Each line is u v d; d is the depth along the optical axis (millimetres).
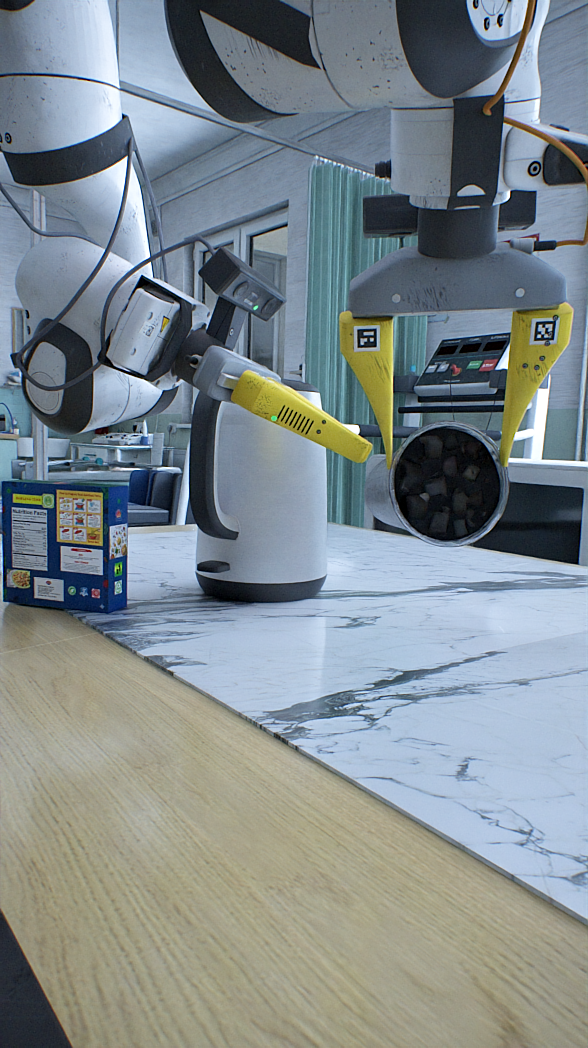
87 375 684
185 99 4376
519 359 523
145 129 4823
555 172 443
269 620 754
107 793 390
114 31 3670
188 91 4274
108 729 473
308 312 3409
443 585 965
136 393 768
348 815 375
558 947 282
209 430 755
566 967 272
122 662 612
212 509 769
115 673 583
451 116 424
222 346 671
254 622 744
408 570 1069
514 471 1762
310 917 295
